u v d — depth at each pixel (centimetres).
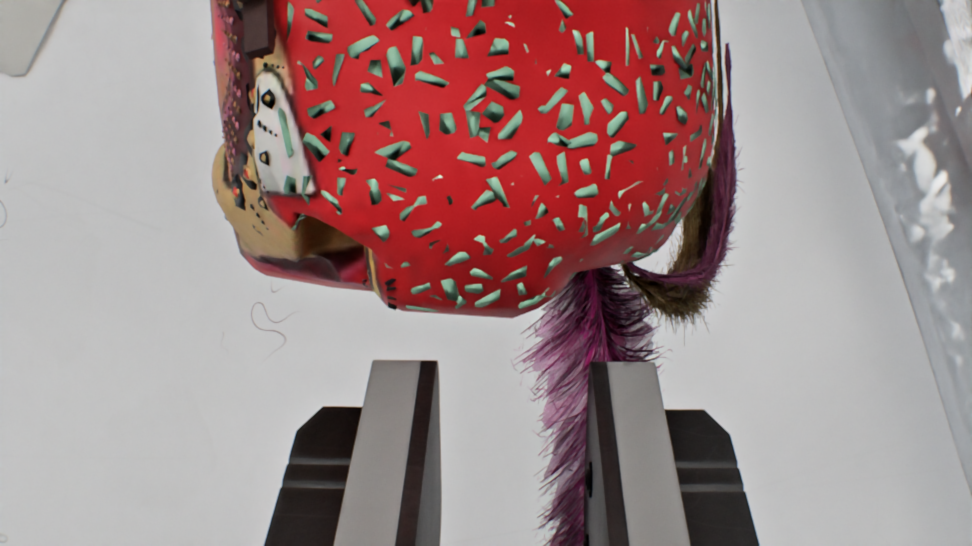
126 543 31.4
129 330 32.5
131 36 34.1
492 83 12.3
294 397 32.0
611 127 12.8
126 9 34.3
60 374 32.3
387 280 13.4
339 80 12.5
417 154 12.5
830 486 31.1
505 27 12.2
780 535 30.9
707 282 17.4
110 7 34.3
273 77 12.9
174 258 32.8
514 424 31.7
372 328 32.3
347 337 32.2
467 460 31.5
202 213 33.0
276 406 31.9
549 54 12.4
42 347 32.5
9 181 33.4
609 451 12.0
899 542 30.7
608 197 13.0
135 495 31.6
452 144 12.4
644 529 10.9
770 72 33.3
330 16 12.4
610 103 12.7
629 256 14.0
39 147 33.6
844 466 31.2
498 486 31.4
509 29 12.2
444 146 12.5
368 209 12.8
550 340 14.1
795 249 32.3
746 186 32.7
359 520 11.0
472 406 31.8
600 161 12.8
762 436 31.4
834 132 32.9
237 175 14.1
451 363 32.0
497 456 31.5
